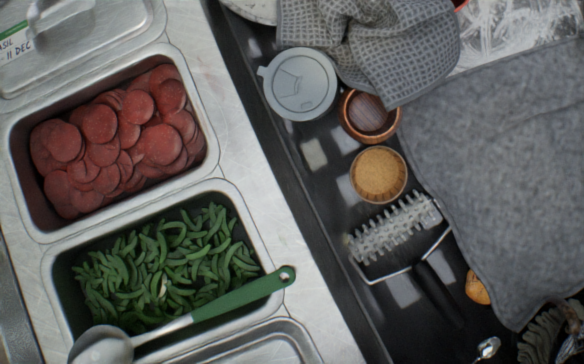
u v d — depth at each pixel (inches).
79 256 18.82
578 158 22.94
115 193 19.43
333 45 21.43
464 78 24.22
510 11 25.29
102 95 20.50
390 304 21.41
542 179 22.72
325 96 20.04
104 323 17.57
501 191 22.64
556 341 16.88
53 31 20.77
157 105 20.46
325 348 16.54
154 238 18.87
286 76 20.43
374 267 21.94
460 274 21.72
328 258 20.40
